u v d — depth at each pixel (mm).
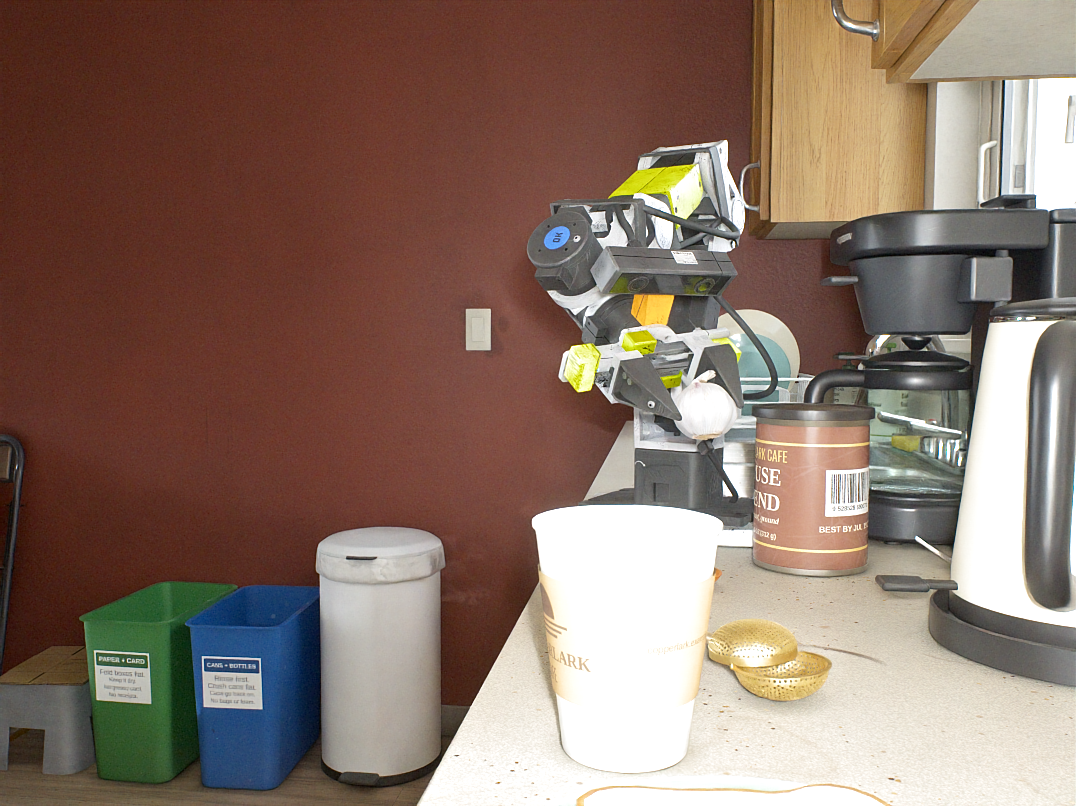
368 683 2407
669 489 996
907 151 2025
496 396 2674
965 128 1941
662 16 2548
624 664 425
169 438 2811
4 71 2806
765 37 2073
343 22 2663
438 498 2715
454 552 2719
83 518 2864
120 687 2418
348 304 2713
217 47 2716
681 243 919
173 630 2427
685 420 738
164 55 2738
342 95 2677
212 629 2368
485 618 2719
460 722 2736
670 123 2563
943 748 465
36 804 2327
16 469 2839
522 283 2644
